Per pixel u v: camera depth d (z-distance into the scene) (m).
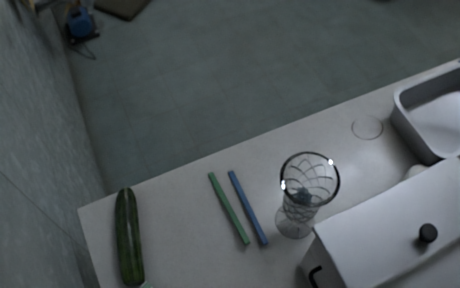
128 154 1.860
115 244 0.741
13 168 0.632
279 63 2.099
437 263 0.277
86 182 1.327
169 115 1.958
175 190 0.791
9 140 0.662
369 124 0.852
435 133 0.833
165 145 1.877
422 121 0.849
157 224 0.758
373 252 0.514
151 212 0.770
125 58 2.154
